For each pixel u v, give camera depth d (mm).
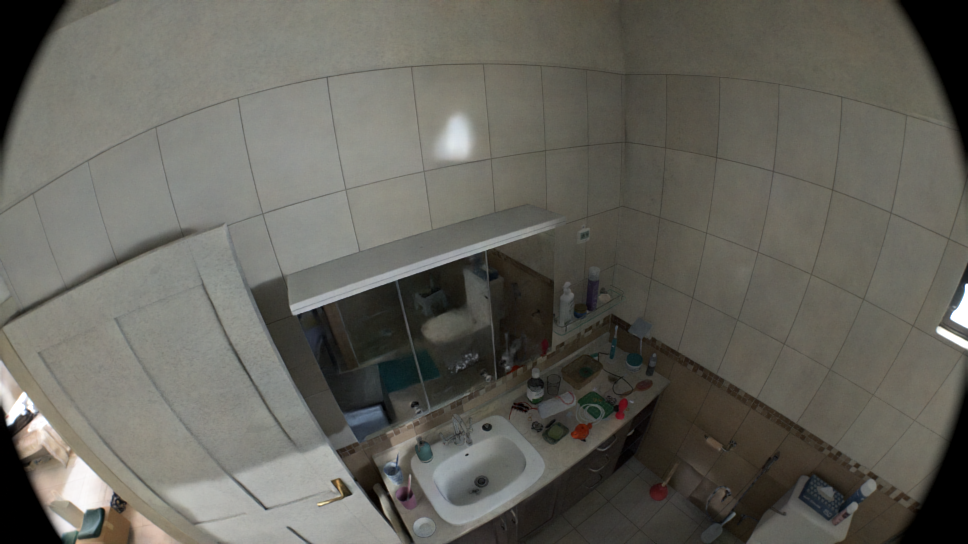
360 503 1200
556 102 1186
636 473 1949
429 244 997
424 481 1265
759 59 780
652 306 1646
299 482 1018
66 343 431
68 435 458
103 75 379
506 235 1020
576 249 1544
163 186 610
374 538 1384
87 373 489
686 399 1569
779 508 908
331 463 1042
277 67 682
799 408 964
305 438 950
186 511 785
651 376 1699
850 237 688
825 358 843
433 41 875
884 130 458
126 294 529
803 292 910
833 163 679
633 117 1381
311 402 1087
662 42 1093
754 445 1196
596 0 1098
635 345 1829
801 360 950
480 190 1158
